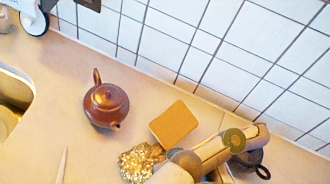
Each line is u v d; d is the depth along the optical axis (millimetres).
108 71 863
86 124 786
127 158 733
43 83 821
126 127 797
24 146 741
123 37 800
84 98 752
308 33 574
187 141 802
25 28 868
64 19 845
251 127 224
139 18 724
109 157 756
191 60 761
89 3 747
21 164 722
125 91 842
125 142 779
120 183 733
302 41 592
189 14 655
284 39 605
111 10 743
